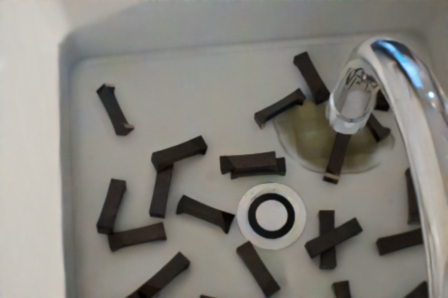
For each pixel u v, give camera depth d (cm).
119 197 93.9
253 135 99.8
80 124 100.1
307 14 99.2
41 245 77.8
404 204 96.5
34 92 82.2
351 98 40.3
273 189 96.9
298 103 100.7
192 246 94.2
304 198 96.7
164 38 100.9
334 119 43.5
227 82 102.5
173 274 90.5
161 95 101.7
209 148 99.0
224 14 97.3
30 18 83.7
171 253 93.9
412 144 28.5
